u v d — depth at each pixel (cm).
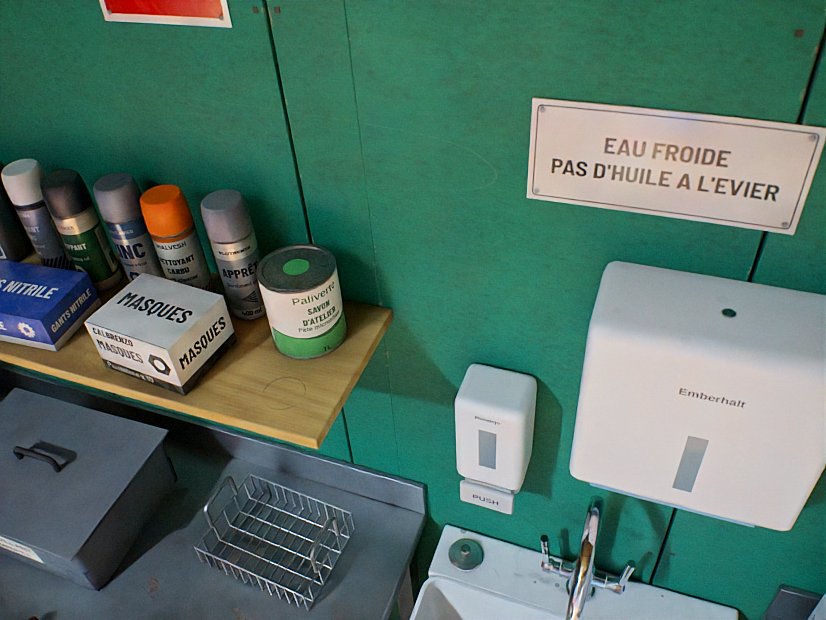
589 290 92.3
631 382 82.1
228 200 97.6
